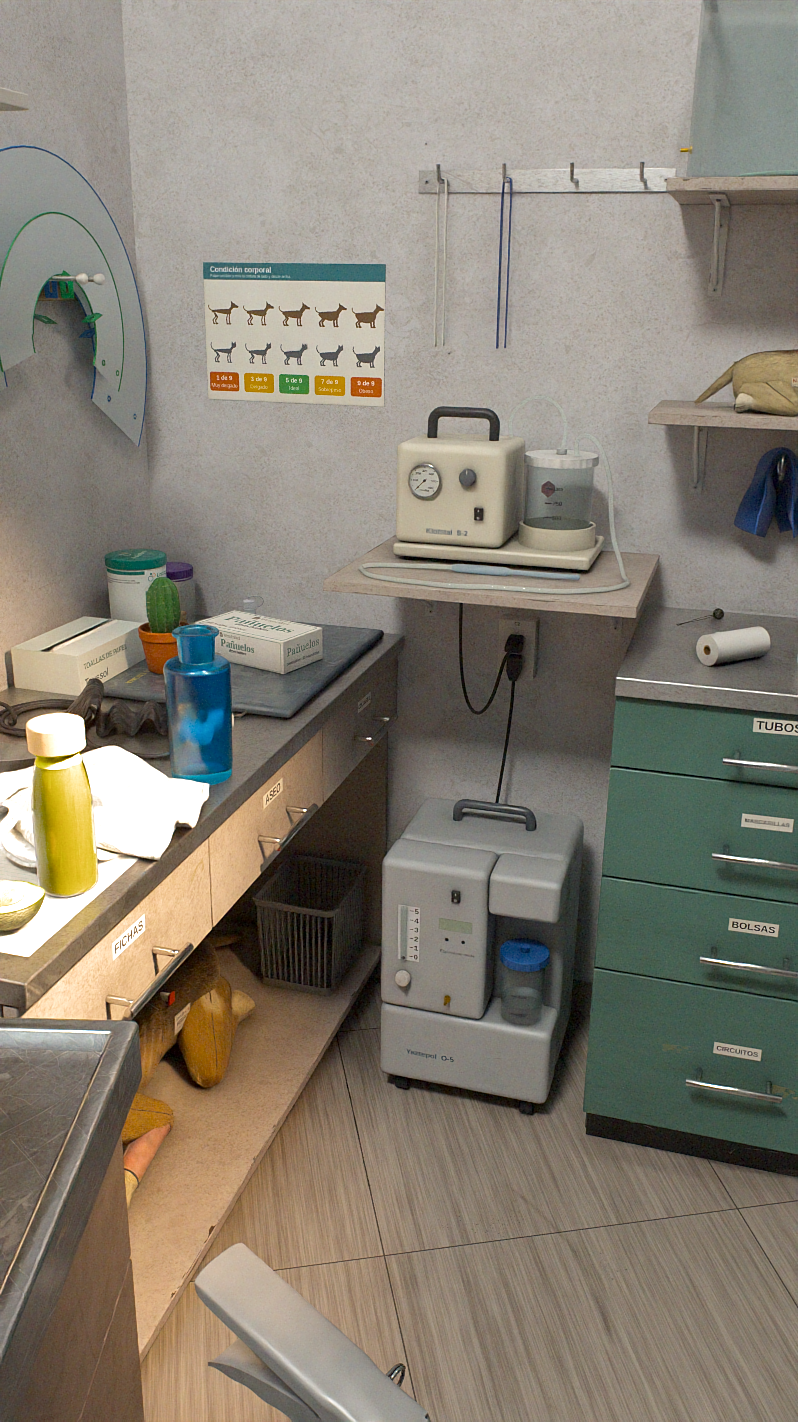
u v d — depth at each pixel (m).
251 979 2.407
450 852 2.079
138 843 1.391
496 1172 2.029
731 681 1.739
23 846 1.399
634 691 1.749
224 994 2.214
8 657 1.977
